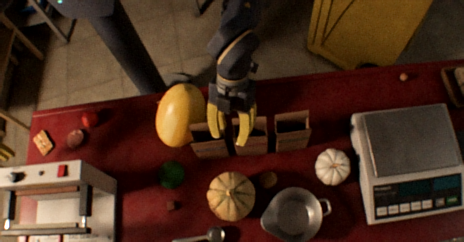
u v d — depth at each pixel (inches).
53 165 33.79
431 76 43.37
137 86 66.96
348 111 42.70
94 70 93.05
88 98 89.86
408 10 57.74
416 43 86.47
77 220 40.04
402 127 37.33
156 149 43.33
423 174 35.70
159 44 93.92
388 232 36.90
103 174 38.37
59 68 94.78
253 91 26.72
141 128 44.62
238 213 35.53
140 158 43.09
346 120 42.29
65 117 46.46
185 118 36.93
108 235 39.05
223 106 26.14
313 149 41.35
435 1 91.10
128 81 90.47
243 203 35.42
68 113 46.65
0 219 79.53
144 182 41.87
